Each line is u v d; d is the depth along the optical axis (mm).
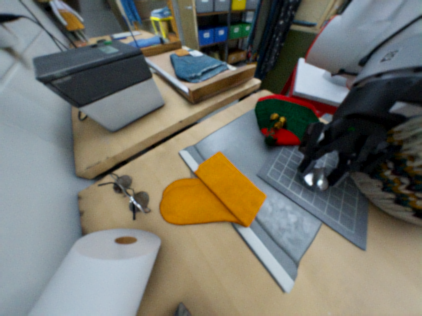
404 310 116
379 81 116
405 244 149
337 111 155
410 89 89
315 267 138
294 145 243
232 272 137
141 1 3291
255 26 1120
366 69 129
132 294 89
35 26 466
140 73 230
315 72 454
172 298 125
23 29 364
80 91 181
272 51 1220
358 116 134
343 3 1853
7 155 140
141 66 224
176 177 207
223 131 270
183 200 179
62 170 196
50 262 118
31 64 293
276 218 169
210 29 1751
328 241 153
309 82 402
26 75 253
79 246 88
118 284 81
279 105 281
